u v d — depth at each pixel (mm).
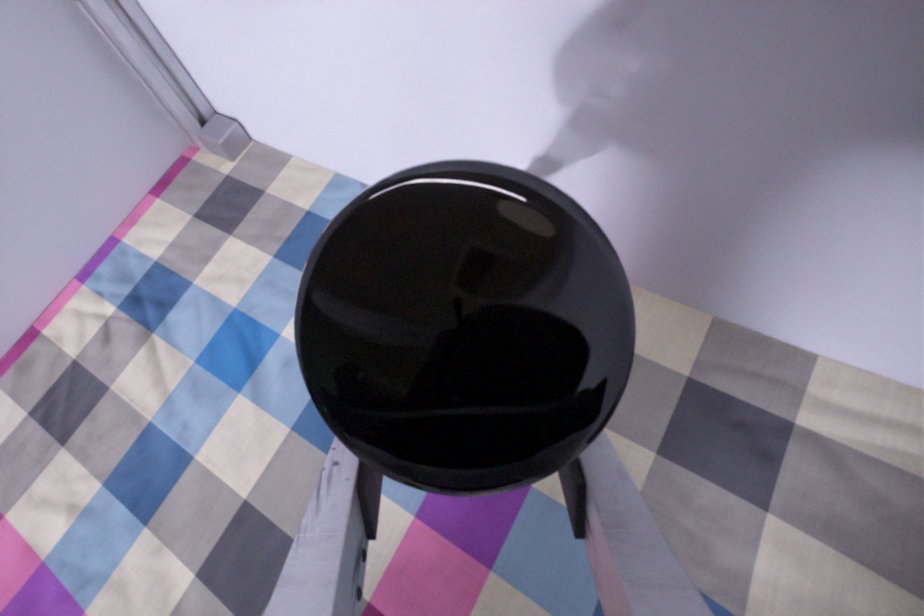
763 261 264
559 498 298
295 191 460
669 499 285
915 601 258
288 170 474
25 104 397
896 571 261
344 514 105
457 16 244
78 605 338
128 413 394
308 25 311
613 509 98
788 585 263
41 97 404
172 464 366
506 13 228
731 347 314
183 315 425
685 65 202
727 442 292
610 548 92
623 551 91
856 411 287
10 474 395
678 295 327
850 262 239
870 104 184
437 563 298
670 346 322
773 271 266
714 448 292
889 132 188
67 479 381
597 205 299
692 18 187
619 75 222
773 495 277
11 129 396
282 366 381
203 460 362
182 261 453
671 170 248
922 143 188
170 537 342
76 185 448
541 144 283
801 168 212
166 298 438
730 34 185
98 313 449
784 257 255
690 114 218
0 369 445
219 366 394
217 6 349
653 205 274
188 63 445
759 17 177
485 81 268
